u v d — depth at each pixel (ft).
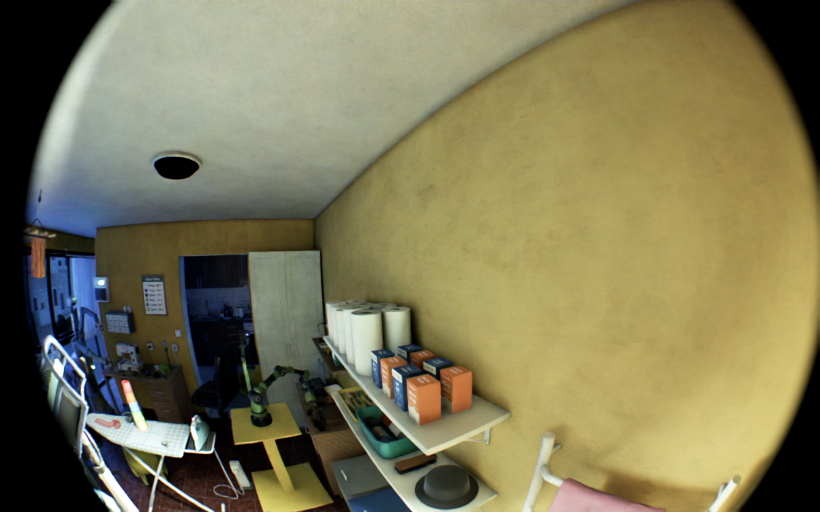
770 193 0.375
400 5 1.253
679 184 0.941
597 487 1.155
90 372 2.690
